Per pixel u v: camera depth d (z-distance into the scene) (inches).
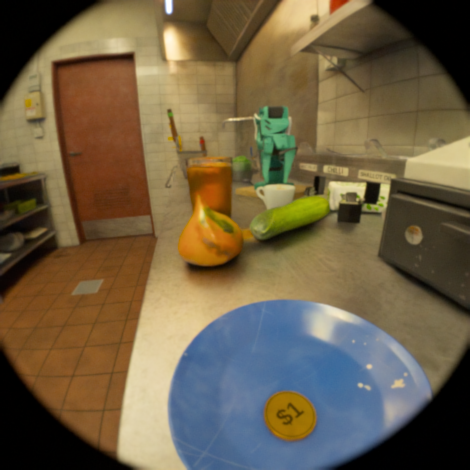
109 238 109.16
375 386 4.21
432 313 6.41
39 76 75.75
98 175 98.27
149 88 88.80
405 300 7.18
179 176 48.24
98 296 63.61
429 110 21.37
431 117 21.32
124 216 106.30
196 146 100.07
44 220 94.40
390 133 27.08
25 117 77.31
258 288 8.33
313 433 3.49
